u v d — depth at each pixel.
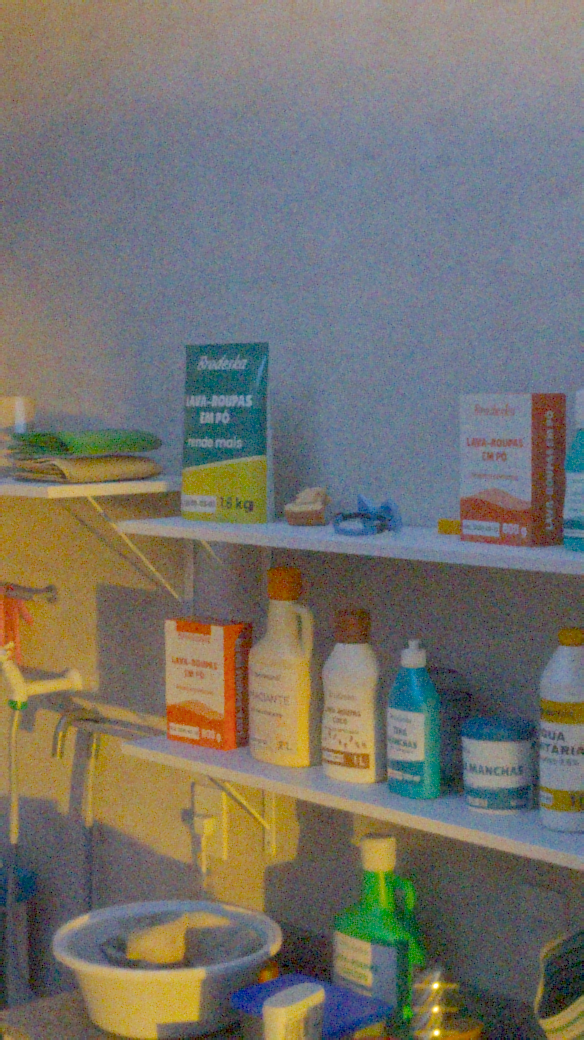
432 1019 2.407
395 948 2.545
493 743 2.320
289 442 2.855
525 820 2.297
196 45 2.978
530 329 2.455
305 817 2.879
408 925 2.555
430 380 2.607
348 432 2.748
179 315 3.056
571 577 2.424
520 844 2.191
